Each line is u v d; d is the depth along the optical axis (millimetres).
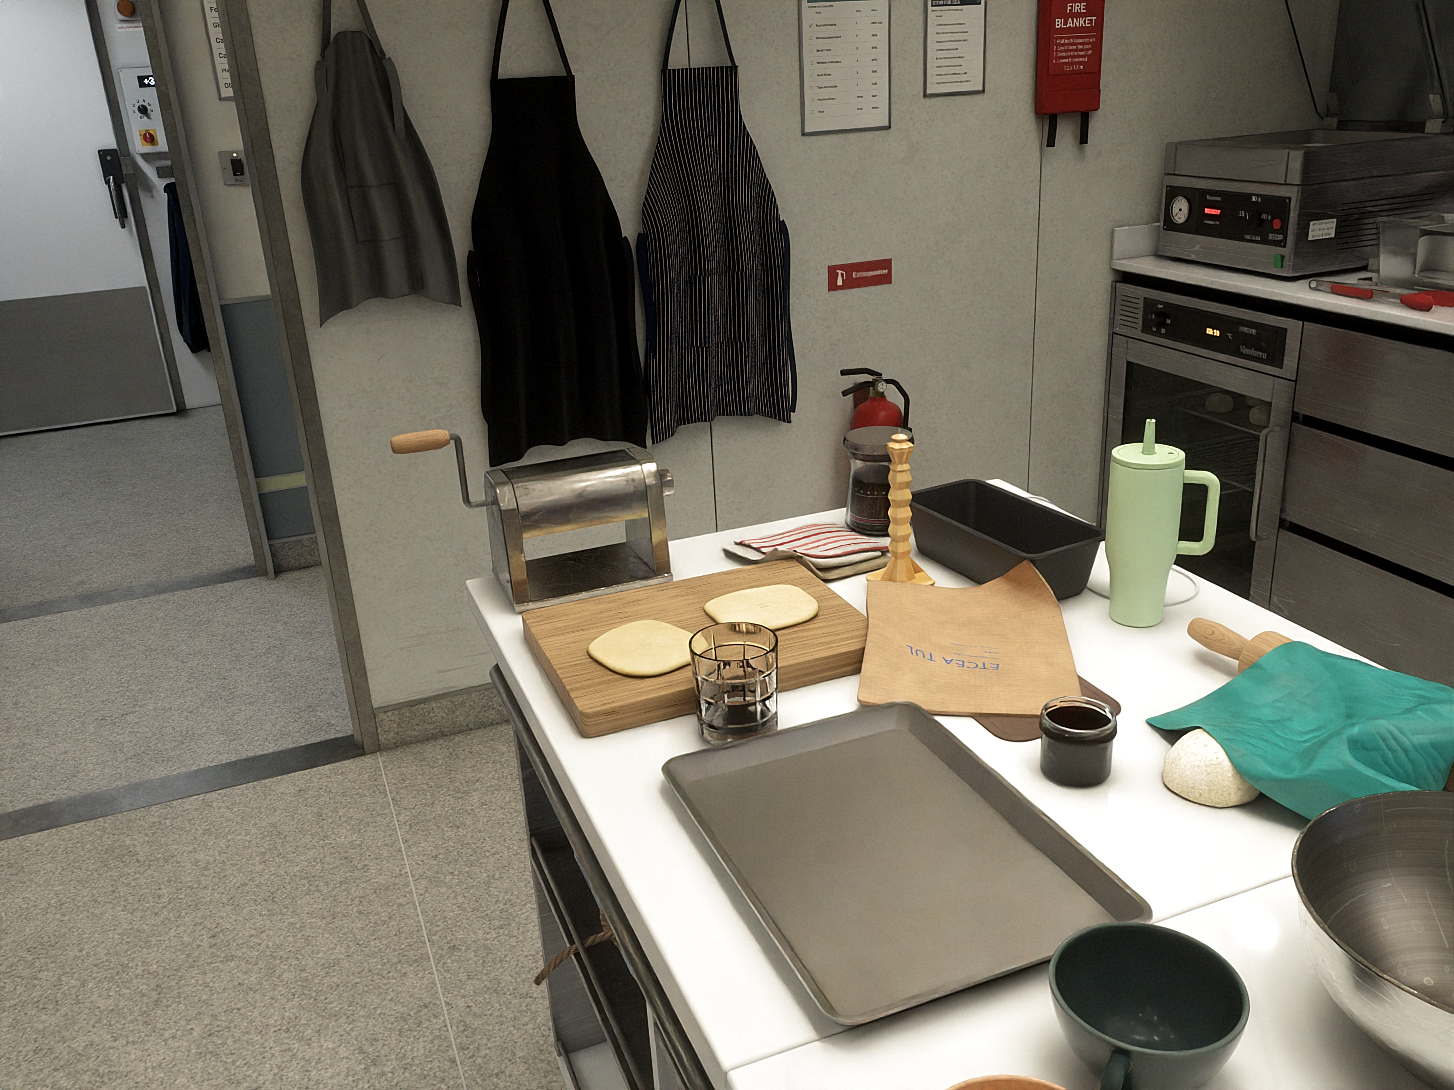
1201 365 2932
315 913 2303
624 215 2654
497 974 2121
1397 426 2453
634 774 1115
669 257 2657
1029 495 1747
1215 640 1226
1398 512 2488
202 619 3611
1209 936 875
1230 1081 753
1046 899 920
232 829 2579
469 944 2198
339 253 2423
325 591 3760
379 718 2820
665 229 2642
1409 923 835
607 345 2674
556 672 1248
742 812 1048
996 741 1135
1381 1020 694
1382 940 829
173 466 5103
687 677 1221
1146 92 3038
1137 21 2964
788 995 842
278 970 2160
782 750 1126
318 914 2300
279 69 2319
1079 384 3253
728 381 2832
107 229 5552
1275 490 2785
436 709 2865
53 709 3129
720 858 956
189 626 3569
